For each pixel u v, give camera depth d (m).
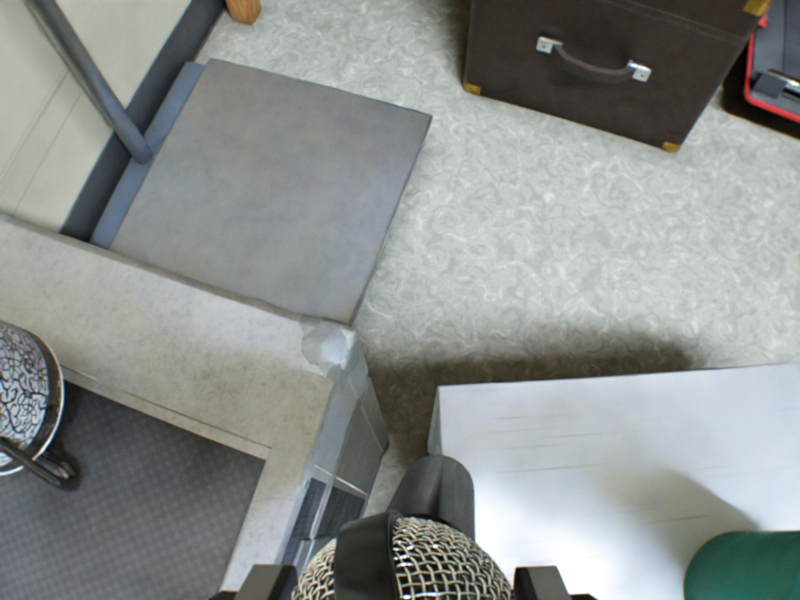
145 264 0.406
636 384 0.549
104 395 0.378
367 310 1.036
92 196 1.041
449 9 1.225
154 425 0.372
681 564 0.499
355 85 1.172
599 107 1.069
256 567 0.105
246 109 1.091
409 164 1.047
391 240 1.073
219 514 0.355
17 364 0.305
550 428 0.540
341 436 0.458
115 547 0.350
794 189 1.084
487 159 1.116
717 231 1.062
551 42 0.954
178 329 0.390
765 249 1.049
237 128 1.079
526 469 0.530
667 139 1.079
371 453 0.712
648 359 0.997
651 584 0.495
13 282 0.403
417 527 0.097
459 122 1.141
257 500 0.355
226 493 0.359
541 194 1.092
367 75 1.179
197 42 1.198
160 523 0.354
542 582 0.099
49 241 0.412
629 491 0.521
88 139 0.987
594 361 0.999
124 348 0.387
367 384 0.514
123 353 0.386
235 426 0.370
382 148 1.058
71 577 0.344
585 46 0.949
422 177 1.108
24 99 0.814
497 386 0.553
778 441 0.528
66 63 0.873
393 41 1.202
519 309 1.029
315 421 0.369
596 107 1.072
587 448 0.534
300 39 1.211
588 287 1.037
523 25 0.955
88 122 0.972
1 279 0.404
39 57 0.813
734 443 0.529
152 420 0.373
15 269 0.406
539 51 0.996
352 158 1.053
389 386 0.997
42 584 0.342
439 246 1.067
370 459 0.721
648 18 0.852
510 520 0.518
